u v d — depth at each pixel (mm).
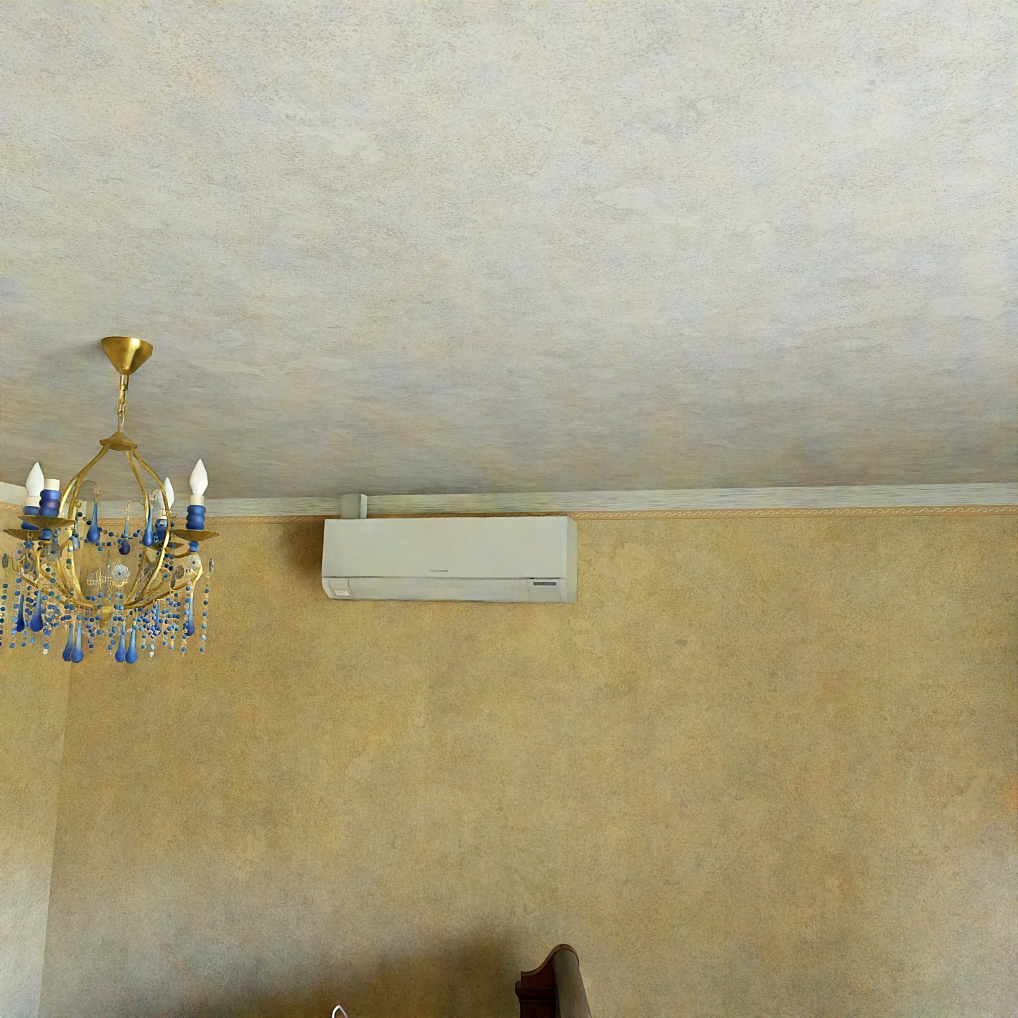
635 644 3209
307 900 3390
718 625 3144
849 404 2101
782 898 2963
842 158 1066
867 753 2960
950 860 2852
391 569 3281
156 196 1202
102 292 1541
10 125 1044
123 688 3733
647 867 3088
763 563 3135
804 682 3043
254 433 2553
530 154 1076
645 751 3146
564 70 918
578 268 1393
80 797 3711
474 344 1755
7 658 3492
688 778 3095
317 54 903
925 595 2984
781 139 1031
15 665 3529
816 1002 2892
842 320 1579
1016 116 975
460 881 3249
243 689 3588
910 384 1936
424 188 1162
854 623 3029
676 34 860
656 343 1722
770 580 3120
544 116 998
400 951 3269
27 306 1616
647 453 2676
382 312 1599
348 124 1024
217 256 1384
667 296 1493
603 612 3256
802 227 1241
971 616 2938
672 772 3112
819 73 912
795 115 984
